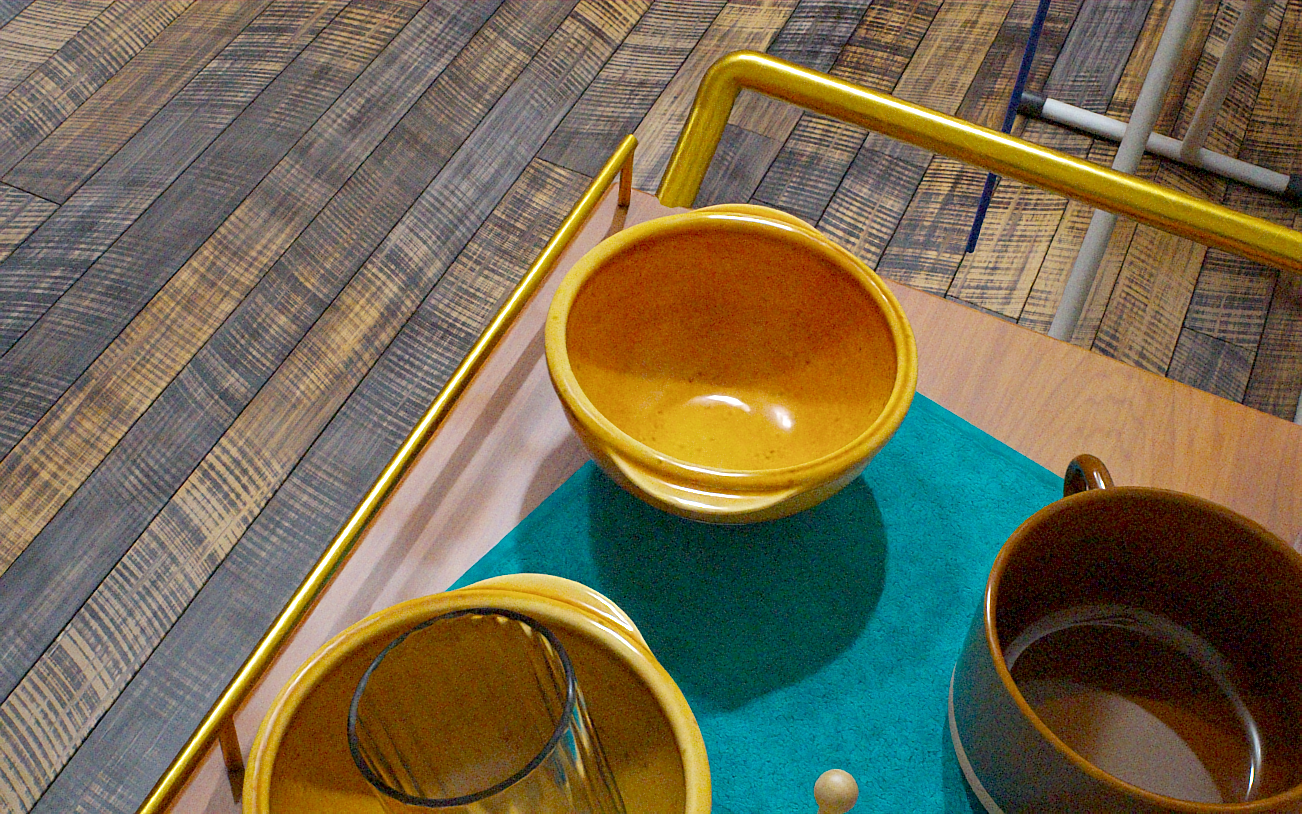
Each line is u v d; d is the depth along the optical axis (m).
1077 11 2.237
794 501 0.602
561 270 0.743
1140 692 0.608
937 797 0.586
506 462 0.670
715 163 1.983
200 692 1.476
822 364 0.681
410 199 1.904
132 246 1.822
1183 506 0.588
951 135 0.754
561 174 1.950
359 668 0.543
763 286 0.687
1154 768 0.588
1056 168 0.744
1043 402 0.713
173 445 1.651
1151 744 0.594
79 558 1.557
